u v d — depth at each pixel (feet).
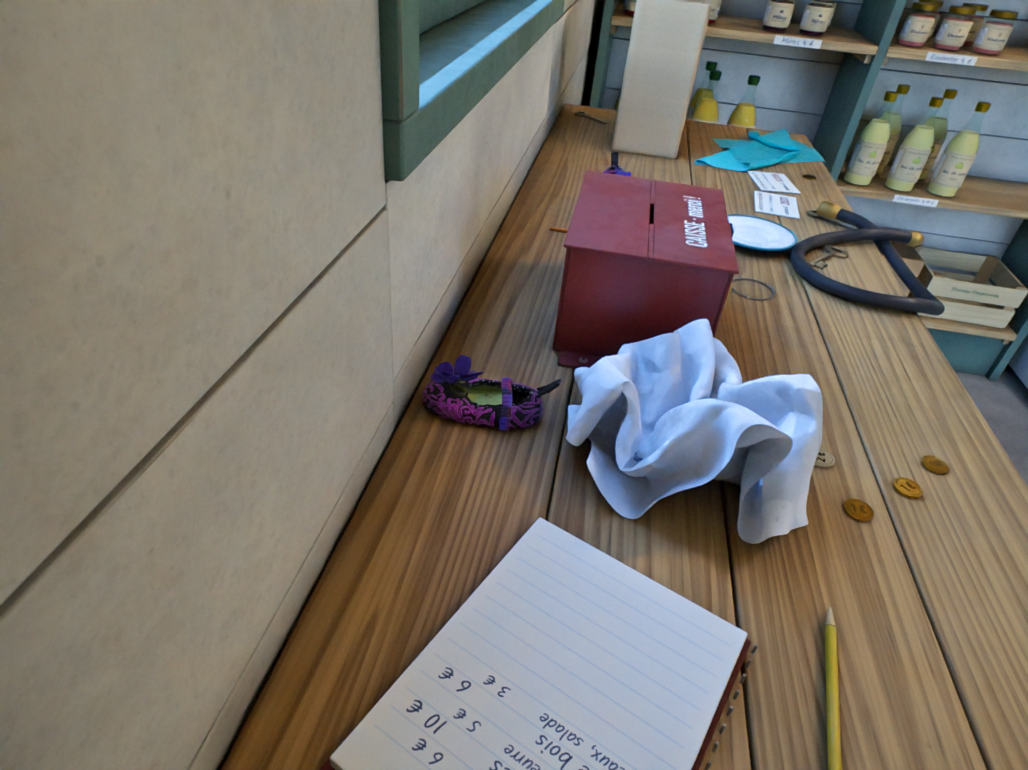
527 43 2.799
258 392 1.070
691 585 1.553
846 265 3.106
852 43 6.225
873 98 7.391
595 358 2.270
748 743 1.292
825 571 1.621
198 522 0.962
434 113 1.631
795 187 3.935
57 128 0.611
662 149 4.194
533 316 2.489
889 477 1.922
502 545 1.600
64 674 0.745
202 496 0.960
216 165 0.857
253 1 0.877
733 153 4.359
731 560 1.632
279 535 1.253
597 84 6.825
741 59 7.400
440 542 1.591
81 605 0.751
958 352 7.888
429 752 1.167
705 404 1.603
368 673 1.315
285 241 1.076
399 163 1.465
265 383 1.088
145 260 0.756
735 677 1.368
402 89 1.378
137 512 0.819
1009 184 7.487
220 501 1.013
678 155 4.292
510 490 1.750
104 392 0.729
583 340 2.256
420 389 2.069
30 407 0.635
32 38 0.572
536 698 1.261
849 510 1.783
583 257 2.080
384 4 1.286
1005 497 1.896
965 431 2.133
